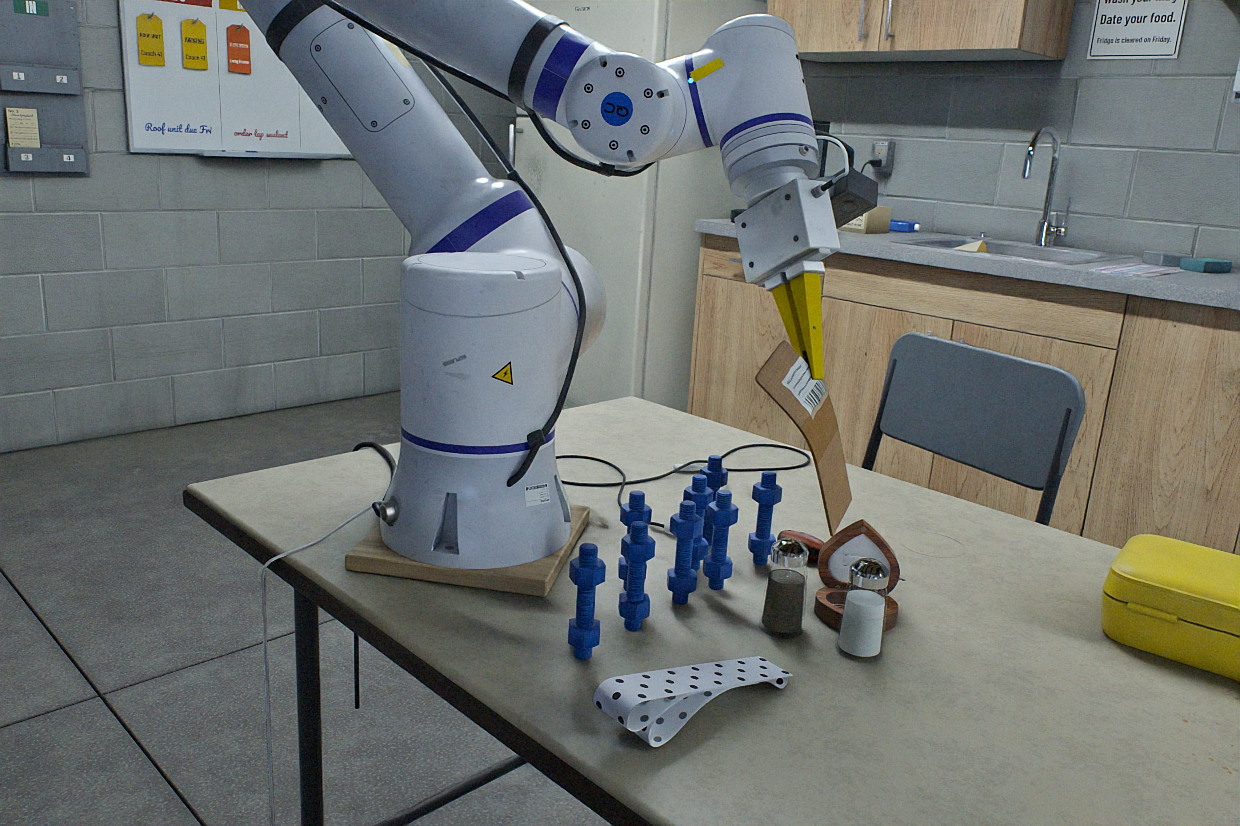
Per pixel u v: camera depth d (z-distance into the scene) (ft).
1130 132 9.532
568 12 11.345
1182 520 7.931
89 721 6.373
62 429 11.446
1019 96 10.232
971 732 2.501
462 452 3.091
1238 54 8.810
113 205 11.280
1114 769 2.383
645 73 2.903
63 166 10.729
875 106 11.417
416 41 3.152
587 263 3.974
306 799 4.014
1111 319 8.095
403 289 3.098
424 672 2.718
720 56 3.356
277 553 3.326
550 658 2.735
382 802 5.776
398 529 3.188
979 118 10.566
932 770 2.338
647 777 2.252
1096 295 8.152
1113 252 9.801
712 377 11.280
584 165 3.458
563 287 3.489
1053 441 5.110
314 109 12.631
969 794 2.259
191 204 11.883
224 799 5.724
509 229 3.606
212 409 12.650
